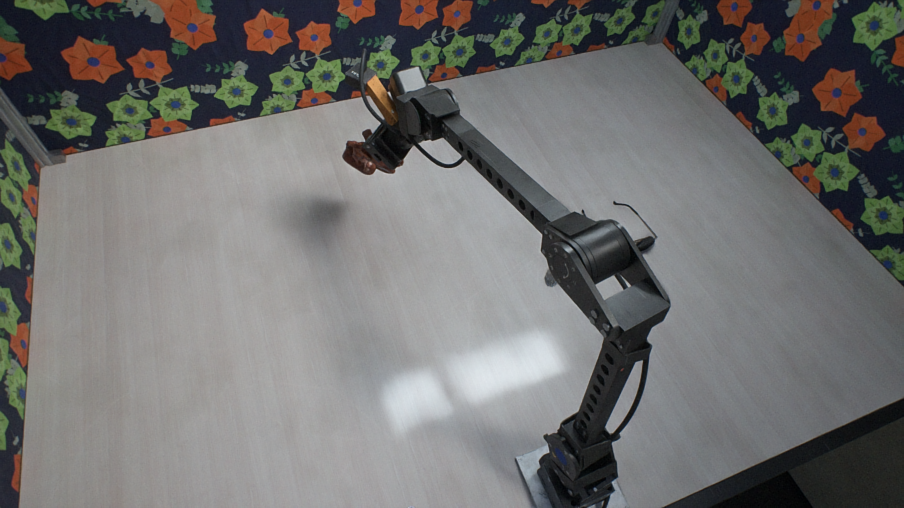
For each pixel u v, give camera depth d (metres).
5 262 1.104
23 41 1.171
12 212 1.186
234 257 1.256
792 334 1.214
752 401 1.117
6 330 1.042
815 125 1.410
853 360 1.184
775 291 1.280
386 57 1.533
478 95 1.641
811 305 1.262
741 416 1.097
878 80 1.237
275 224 1.318
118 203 1.331
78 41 1.210
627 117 1.618
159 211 1.323
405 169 1.447
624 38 1.812
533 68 1.734
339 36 1.430
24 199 1.255
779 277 1.304
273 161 1.439
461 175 1.445
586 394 0.768
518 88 1.671
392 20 1.450
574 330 1.192
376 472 0.999
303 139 1.493
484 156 0.775
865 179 1.325
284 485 0.978
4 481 0.916
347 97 1.592
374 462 1.009
